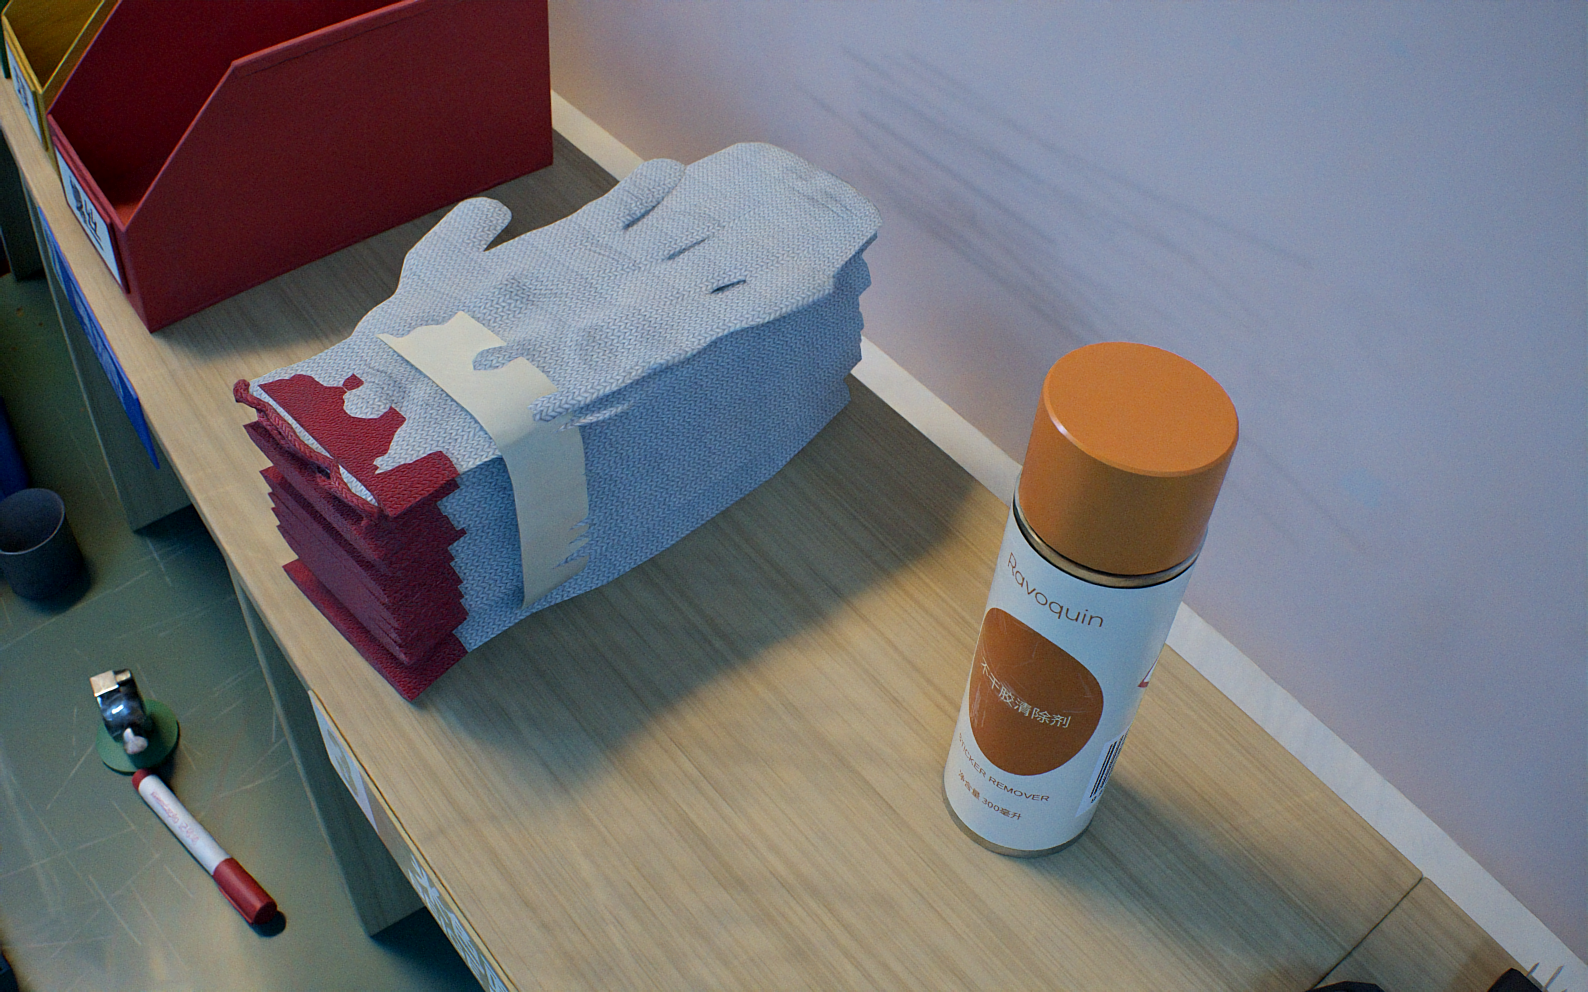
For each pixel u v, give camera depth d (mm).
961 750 455
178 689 903
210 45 706
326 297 652
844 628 531
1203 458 344
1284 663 576
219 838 827
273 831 835
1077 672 394
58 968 749
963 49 576
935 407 688
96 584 960
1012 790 441
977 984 433
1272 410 525
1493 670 482
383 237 687
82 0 788
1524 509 444
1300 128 458
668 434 508
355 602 484
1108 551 360
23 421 1073
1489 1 373
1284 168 471
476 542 483
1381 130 430
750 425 544
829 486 582
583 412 478
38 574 931
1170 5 479
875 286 700
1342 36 426
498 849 457
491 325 499
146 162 723
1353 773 549
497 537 493
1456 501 469
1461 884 512
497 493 477
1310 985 434
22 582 932
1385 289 458
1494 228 410
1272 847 472
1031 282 607
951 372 680
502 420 464
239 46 720
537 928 438
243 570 532
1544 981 479
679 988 427
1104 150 538
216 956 771
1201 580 598
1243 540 567
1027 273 606
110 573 968
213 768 863
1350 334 479
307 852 827
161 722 876
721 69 725
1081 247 572
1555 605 447
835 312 567
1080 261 577
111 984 748
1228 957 441
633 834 464
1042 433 358
